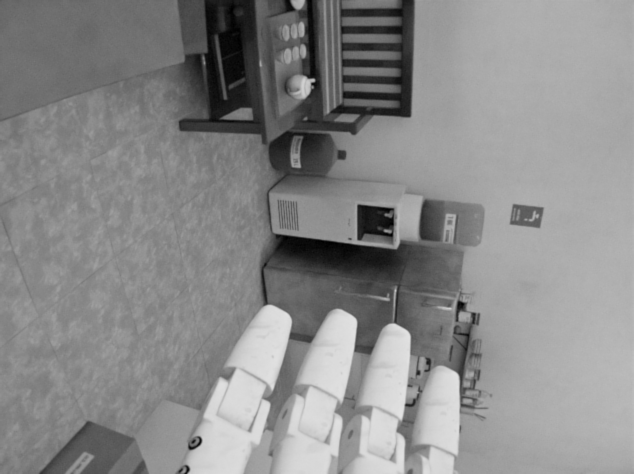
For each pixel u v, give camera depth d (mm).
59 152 1440
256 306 3104
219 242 2535
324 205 2925
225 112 2117
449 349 2846
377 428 124
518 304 3225
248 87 2290
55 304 1499
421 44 2640
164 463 1857
